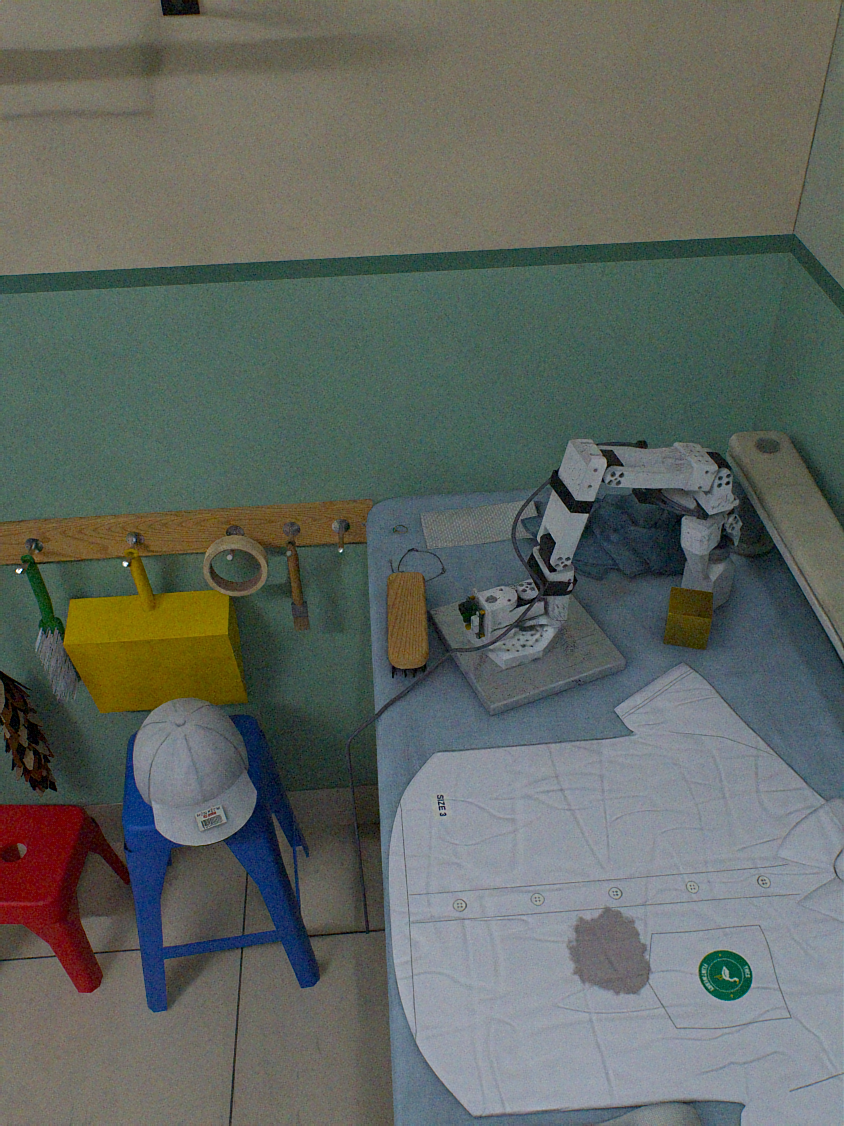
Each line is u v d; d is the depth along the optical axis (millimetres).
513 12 1141
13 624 1661
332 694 1821
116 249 1279
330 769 1952
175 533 1545
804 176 1285
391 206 1270
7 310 1320
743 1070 856
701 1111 835
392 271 1324
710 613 1213
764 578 1336
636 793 1074
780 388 1409
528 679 1185
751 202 1300
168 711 1569
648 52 1177
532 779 1091
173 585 1633
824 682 1193
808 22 1169
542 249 1320
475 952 941
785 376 1389
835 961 926
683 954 935
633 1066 860
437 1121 834
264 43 1142
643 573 1349
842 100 1178
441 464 1522
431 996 910
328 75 1168
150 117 1183
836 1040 872
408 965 932
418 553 1392
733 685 1193
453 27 1146
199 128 1195
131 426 1442
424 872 1007
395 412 1459
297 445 1482
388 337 1383
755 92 1214
